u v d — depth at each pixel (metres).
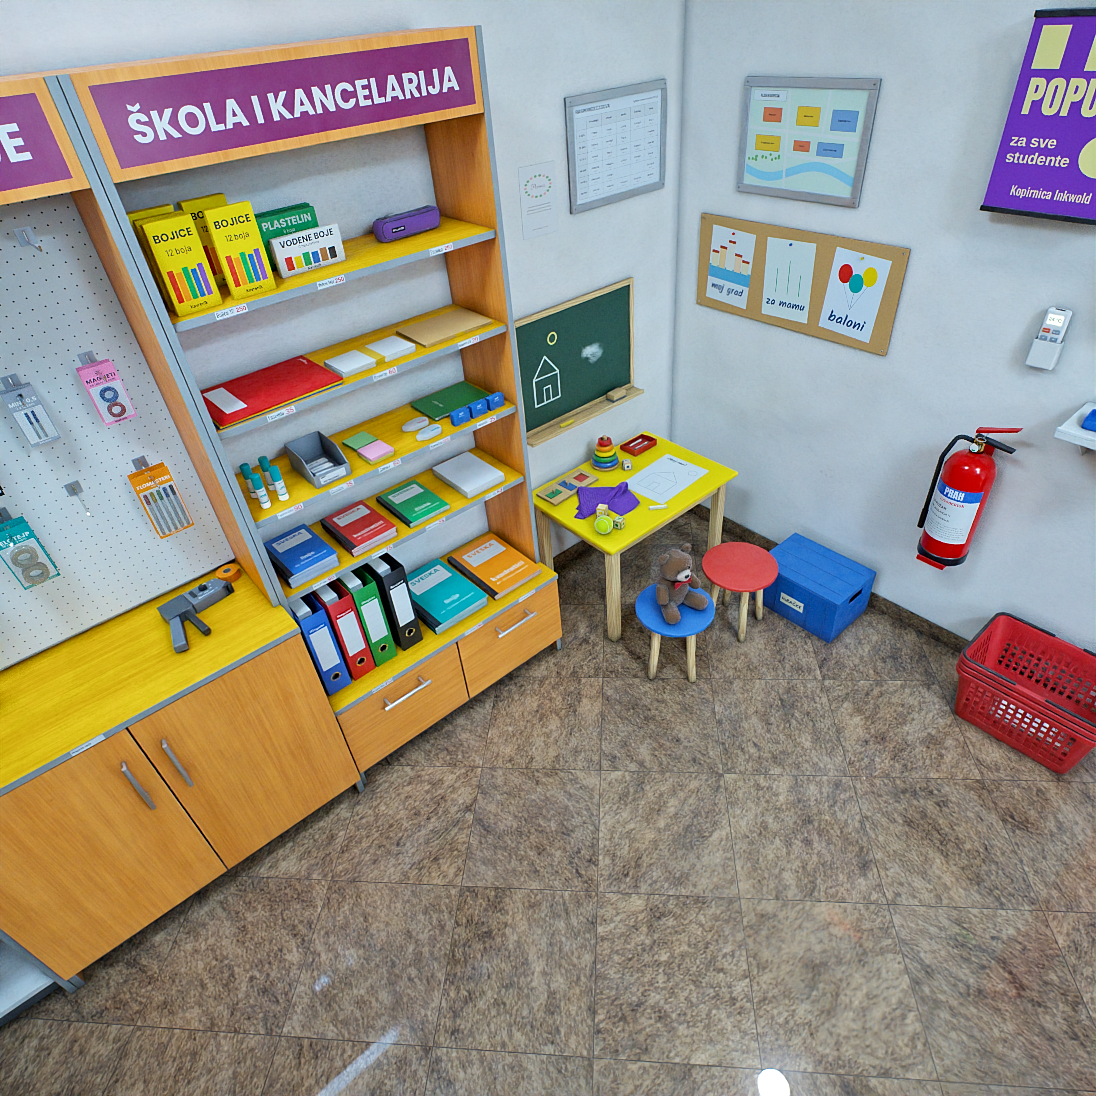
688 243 2.723
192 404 1.548
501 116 2.054
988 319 2.032
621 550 2.547
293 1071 1.729
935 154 1.947
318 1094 1.688
